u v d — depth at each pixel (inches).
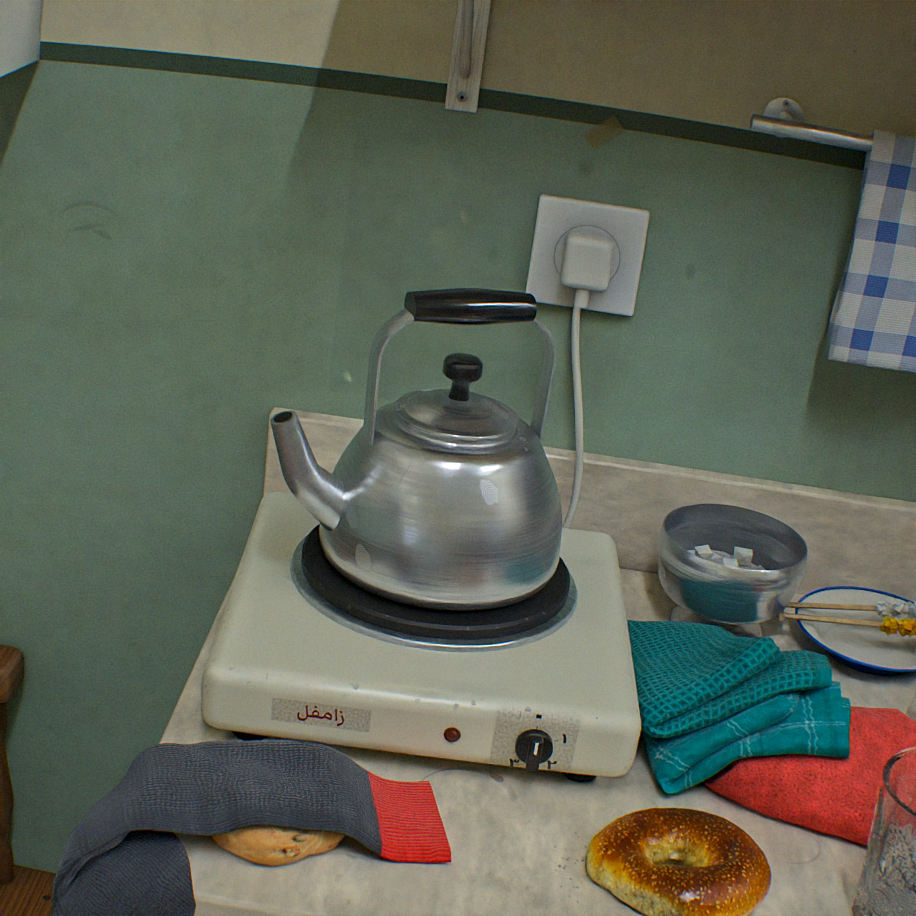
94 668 53.16
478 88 43.87
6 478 50.53
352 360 47.78
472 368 38.75
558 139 44.47
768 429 47.40
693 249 45.39
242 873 32.92
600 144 44.41
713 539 47.24
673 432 47.74
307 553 40.81
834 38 42.44
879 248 42.00
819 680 37.25
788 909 33.76
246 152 45.46
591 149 44.50
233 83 44.65
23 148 45.97
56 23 44.31
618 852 33.85
